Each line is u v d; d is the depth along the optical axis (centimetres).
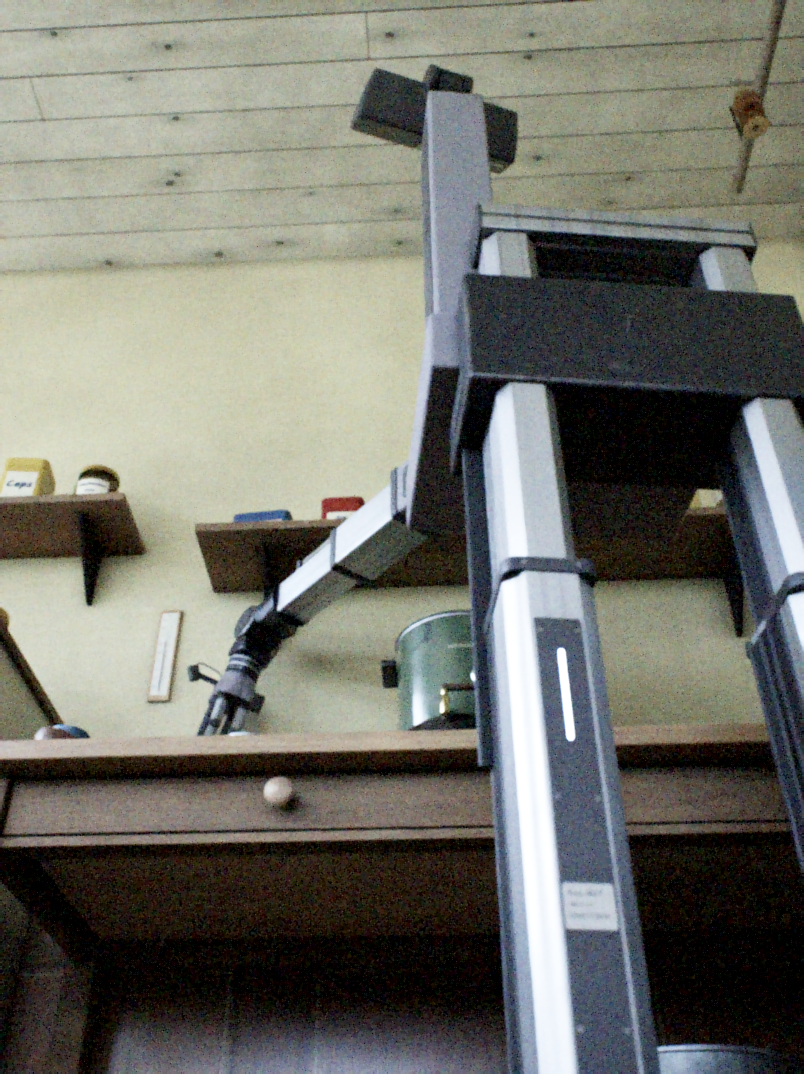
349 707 189.6
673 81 233.7
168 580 209.3
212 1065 154.4
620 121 241.1
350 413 235.1
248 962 155.5
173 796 124.6
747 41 226.8
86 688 195.0
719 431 113.1
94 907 145.5
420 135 165.9
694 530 191.5
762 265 258.8
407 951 155.3
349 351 247.7
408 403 236.1
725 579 200.9
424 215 145.1
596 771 80.2
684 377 109.4
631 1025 69.1
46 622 204.7
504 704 88.6
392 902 143.8
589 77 233.0
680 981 158.1
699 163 249.2
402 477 160.7
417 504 133.1
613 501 132.5
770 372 111.0
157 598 206.8
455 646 163.1
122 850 122.9
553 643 87.0
